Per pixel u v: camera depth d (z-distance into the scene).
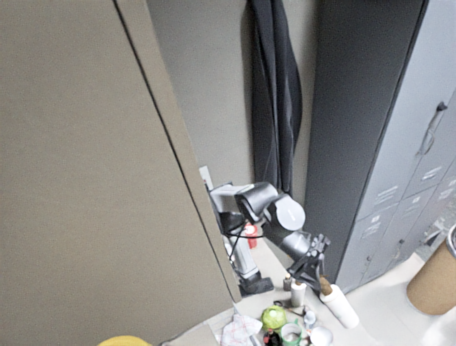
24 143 0.177
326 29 0.858
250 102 0.953
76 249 0.254
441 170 1.256
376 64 0.767
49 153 0.188
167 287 0.366
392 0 0.653
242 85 0.896
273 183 1.202
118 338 0.277
